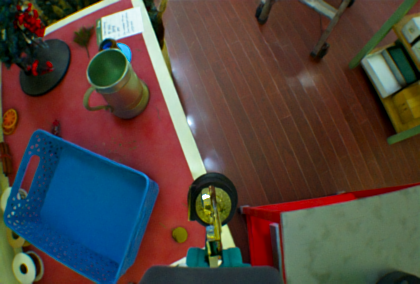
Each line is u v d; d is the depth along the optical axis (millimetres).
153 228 477
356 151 1259
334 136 1281
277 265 856
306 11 1496
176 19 1479
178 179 500
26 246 461
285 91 1348
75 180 493
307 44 1428
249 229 980
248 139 1282
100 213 476
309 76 1372
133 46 580
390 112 1188
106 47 534
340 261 461
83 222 471
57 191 487
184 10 1497
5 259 436
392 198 490
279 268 832
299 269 460
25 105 548
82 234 465
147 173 504
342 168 1237
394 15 903
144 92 523
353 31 1462
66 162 503
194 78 1371
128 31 592
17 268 420
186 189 495
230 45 1424
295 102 1331
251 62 1394
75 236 464
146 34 589
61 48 573
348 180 1221
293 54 1408
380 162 1241
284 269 482
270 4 1311
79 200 483
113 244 461
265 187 1221
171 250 466
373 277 447
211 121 1308
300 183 1222
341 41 1438
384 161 1242
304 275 457
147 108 539
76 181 493
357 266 456
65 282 445
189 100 1339
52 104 546
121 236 465
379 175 1223
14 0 396
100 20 605
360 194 937
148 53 574
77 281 447
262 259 933
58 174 497
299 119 1307
